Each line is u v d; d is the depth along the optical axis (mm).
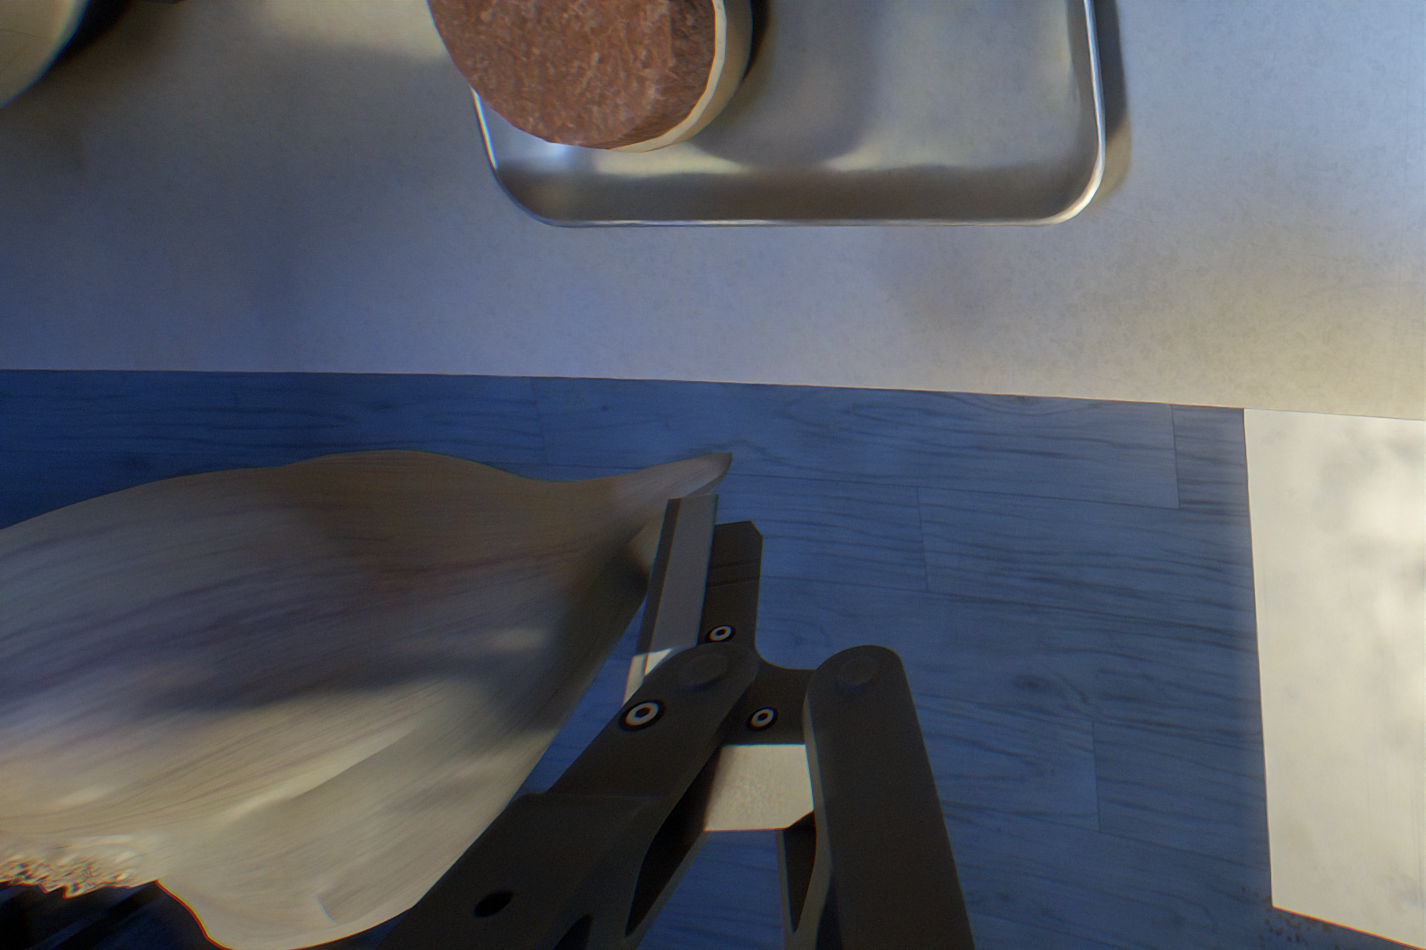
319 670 126
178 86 393
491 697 138
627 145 295
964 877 1603
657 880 125
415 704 132
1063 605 1447
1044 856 1542
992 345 307
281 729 124
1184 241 277
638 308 352
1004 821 1557
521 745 141
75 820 118
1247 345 277
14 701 115
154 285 420
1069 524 1416
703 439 1618
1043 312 298
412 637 132
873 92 298
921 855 115
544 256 360
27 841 124
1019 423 1412
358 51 365
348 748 130
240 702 121
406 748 132
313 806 130
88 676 116
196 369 423
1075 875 1528
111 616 119
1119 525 1388
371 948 2083
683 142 325
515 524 147
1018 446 1420
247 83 384
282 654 124
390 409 1821
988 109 285
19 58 361
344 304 394
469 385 1755
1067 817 1515
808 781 131
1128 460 1362
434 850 137
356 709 128
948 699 1553
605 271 353
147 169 407
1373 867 471
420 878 138
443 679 134
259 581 124
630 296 352
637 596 160
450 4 295
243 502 131
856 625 1588
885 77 295
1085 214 286
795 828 134
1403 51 245
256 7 374
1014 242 296
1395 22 245
